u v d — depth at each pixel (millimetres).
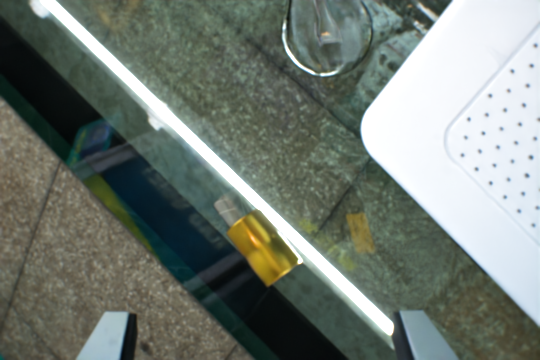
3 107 1969
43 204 2006
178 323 1845
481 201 176
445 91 172
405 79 177
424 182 183
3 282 2259
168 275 1807
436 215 184
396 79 178
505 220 174
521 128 164
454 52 167
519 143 166
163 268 1809
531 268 174
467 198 177
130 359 195
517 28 157
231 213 246
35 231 2070
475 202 176
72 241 1985
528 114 162
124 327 202
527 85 161
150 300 1878
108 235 1889
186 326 1832
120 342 196
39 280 2139
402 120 181
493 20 160
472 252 181
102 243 1914
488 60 163
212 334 1787
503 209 173
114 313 208
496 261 178
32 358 2310
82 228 1941
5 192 2092
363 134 189
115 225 1860
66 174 1906
